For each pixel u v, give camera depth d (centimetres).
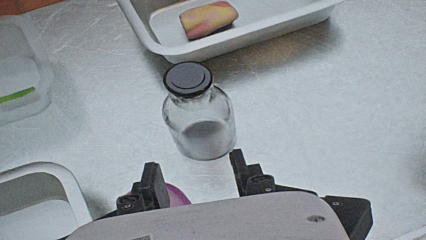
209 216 17.8
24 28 66.7
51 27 66.4
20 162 56.1
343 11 63.7
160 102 58.8
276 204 18.2
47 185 51.0
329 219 16.6
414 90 56.8
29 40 65.5
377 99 56.5
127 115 58.2
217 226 16.8
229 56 61.4
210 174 53.5
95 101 59.6
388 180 51.5
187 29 61.8
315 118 55.9
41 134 57.8
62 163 55.6
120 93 59.9
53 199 53.3
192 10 62.0
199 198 52.1
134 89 60.1
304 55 60.6
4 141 57.8
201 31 61.2
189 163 54.3
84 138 57.1
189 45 54.9
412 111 55.4
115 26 65.5
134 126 57.4
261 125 56.0
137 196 23.0
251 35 58.9
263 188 21.5
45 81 61.8
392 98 56.4
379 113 55.6
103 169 54.8
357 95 57.0
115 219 19.3
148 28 64.3
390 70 58.4
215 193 52.3
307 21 60.9
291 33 62.5
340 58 59.9
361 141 54.0
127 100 59.3
